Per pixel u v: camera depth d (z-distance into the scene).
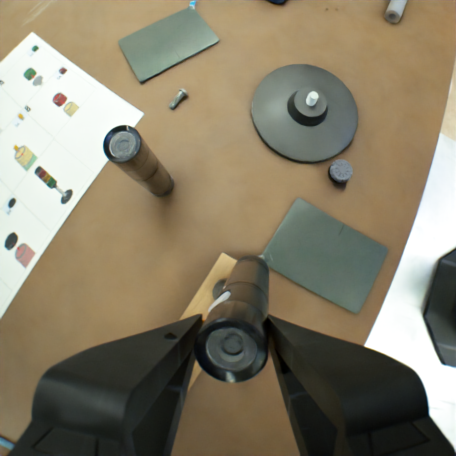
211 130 0.297
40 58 0.298
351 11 0.424
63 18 0.333
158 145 0.278
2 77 0.274
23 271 0.186
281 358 0.082
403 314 0.321
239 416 0.162
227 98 0.319
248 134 0.302
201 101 0.311
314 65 0.361
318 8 0.415
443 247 0.378
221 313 0.084
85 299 0.190
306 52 0.370
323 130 0.307
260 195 0.271
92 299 0.192
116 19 0.347
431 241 0.381
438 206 0.412
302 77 0.337
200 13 0.374
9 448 0.093
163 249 0.229
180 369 0.072
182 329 0.079
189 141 0.286
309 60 0.364
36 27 0.319
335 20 0.408
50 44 0.310
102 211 0.234
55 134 0.259
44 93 0.278
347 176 0.279
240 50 0.354
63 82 0.289
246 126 0.306
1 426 0.104
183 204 0.254
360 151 0.313
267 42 0.367
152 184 0.210
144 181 0.197
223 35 0.362
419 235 0.384
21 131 0.250
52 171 0.240
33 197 0.222
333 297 0.228
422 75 0.385
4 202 0.211
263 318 0.092
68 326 0.174
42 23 0.323
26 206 0.216
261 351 0.076
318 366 0.055
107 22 0.342
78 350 0.165
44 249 0.202
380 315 0.319
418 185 0.302
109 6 0.356
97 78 0.301
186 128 0.293
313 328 0.214
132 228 0.233
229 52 0.350
